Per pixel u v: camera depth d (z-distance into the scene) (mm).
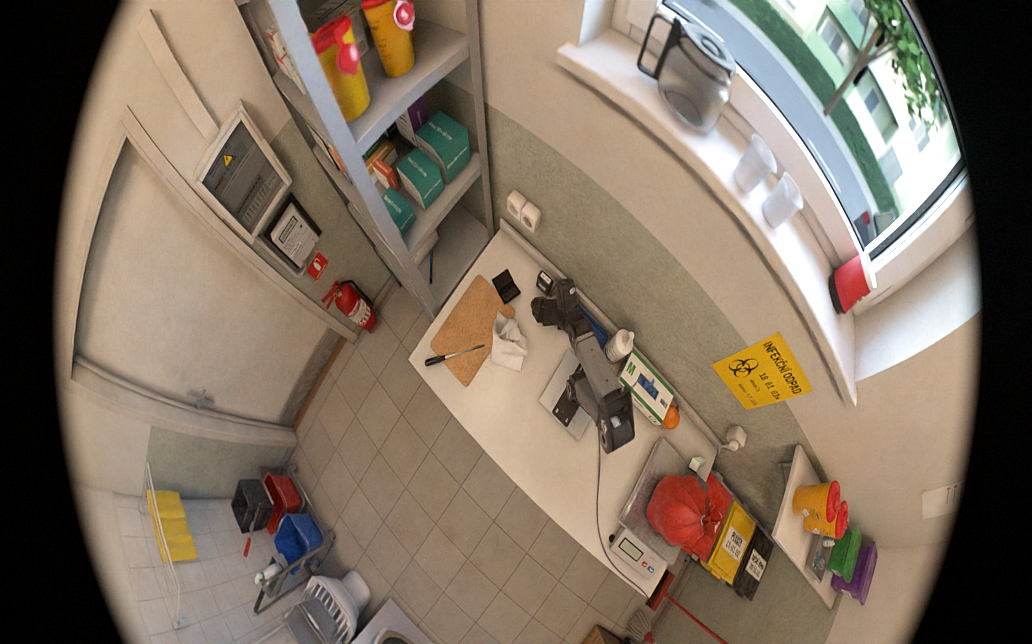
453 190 828
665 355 896
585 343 730
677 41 314
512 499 1715
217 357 894
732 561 874
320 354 1776
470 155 867
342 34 306
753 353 546
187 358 675
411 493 1698
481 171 872
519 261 1147
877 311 225
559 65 451
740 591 824
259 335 1179
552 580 1565
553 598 1528
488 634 1442
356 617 1138
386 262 1613
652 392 964
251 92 536
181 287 565
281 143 782
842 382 282
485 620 1473
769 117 316
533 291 1115
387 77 485
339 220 1319
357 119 449
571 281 824
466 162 849
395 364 1925
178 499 485
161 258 412
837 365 285
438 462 1763
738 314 531
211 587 491
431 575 1549
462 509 1687
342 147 403
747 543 896
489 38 544
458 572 1567
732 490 1079
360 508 1639
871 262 223
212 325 815
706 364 740
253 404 1275
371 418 1817
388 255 1191
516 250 1160
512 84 612
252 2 334
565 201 792
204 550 588
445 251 1198
